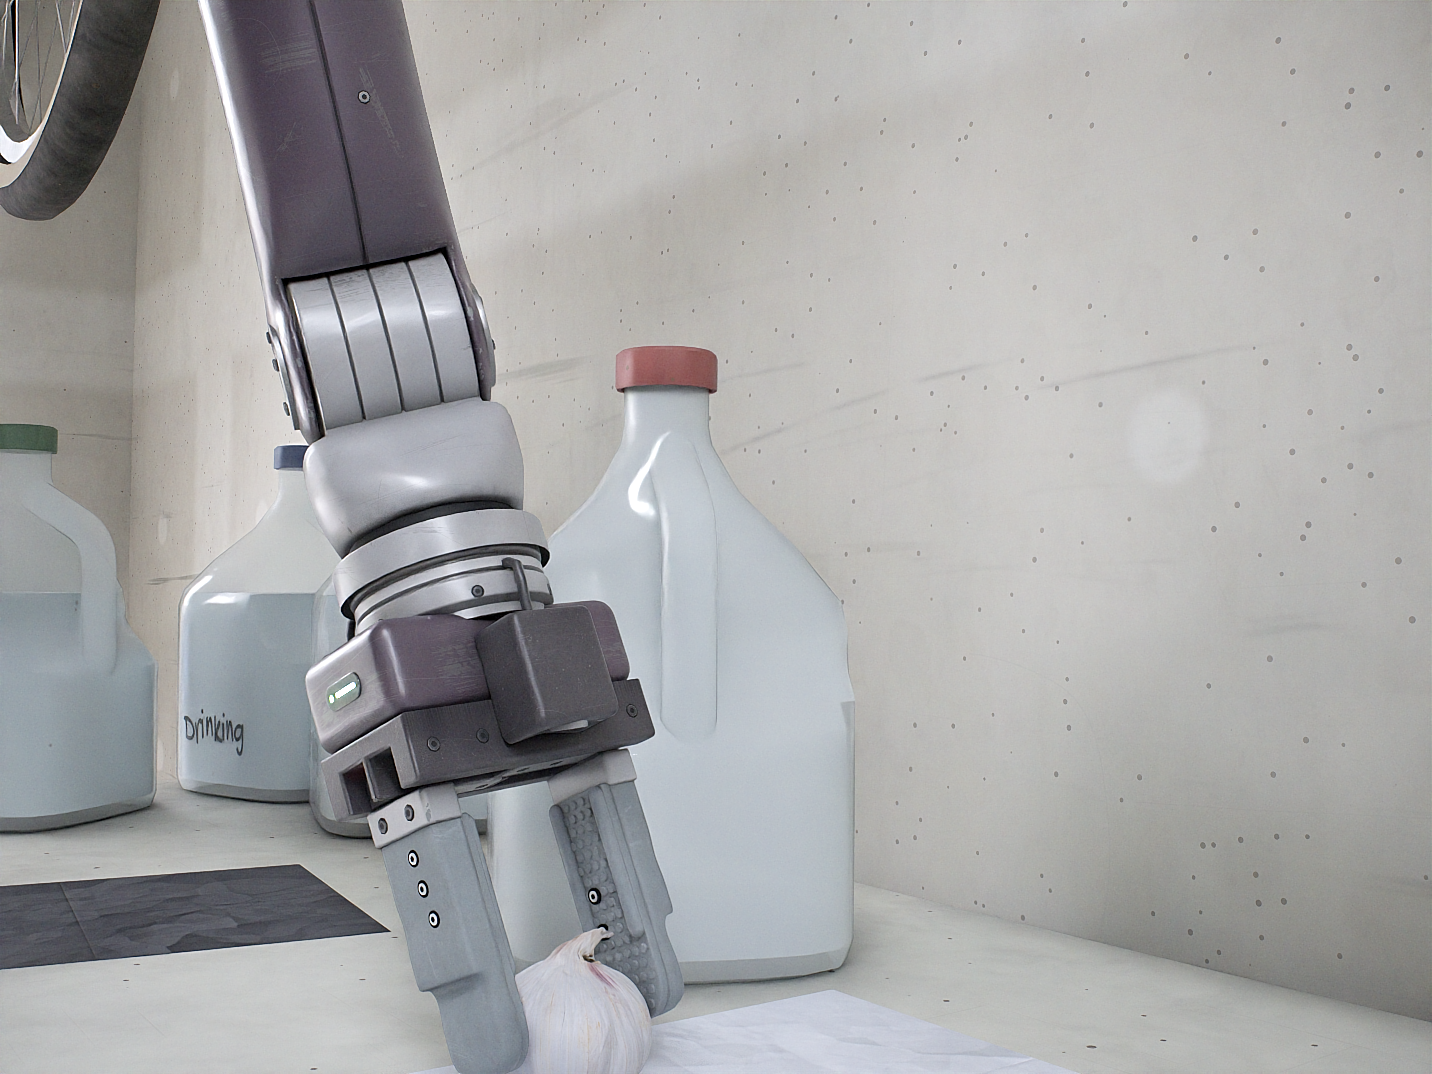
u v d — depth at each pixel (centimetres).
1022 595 73.2
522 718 43.2
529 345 115.1
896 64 81.5
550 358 112.3
